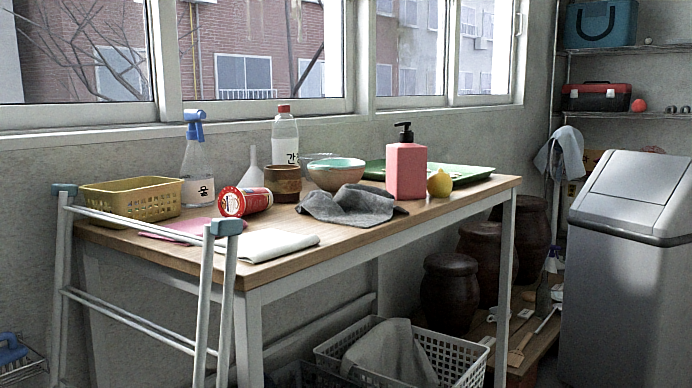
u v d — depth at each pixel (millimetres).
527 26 2991
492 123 2750
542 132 3403
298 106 1674
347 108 1872
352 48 1856
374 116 1906
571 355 1880
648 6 3277
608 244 1707
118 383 1218
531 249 2473
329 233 966
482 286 2229
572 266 1838
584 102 3337
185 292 1337
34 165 1023
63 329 1046
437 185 1269
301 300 1699
